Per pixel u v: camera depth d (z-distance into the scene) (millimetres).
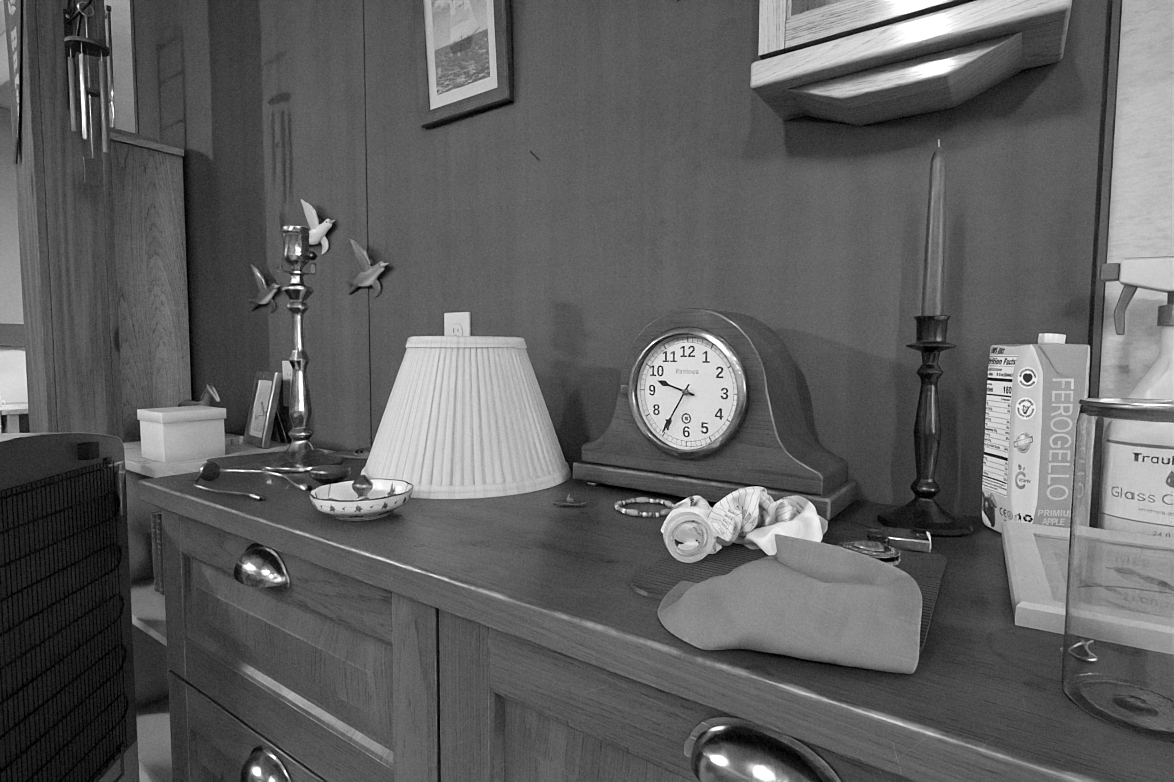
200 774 847
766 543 532
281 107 1491
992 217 675
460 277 1162
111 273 1521
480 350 815
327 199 1399
